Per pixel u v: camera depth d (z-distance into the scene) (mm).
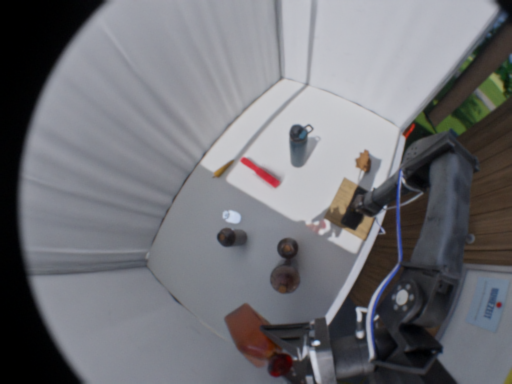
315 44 507
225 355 353
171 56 226
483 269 292
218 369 276
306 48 550
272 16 377
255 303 492
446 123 2067
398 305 118
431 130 1941
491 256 287
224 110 599
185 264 513
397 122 710
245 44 414
